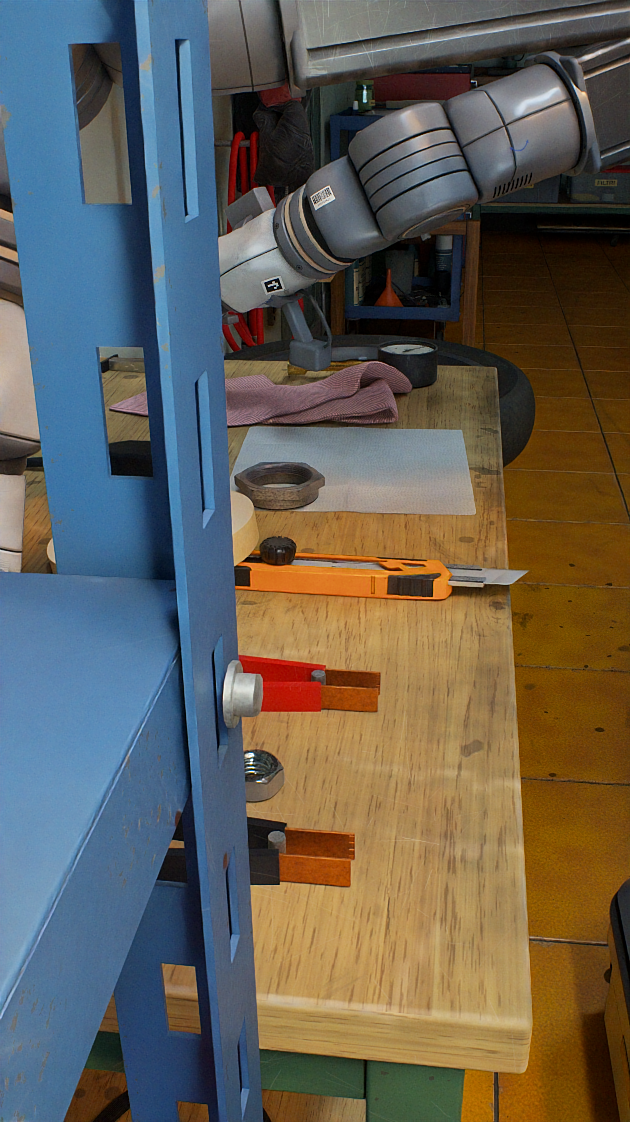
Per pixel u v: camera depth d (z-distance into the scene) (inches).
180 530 6.74
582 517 100.41
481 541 24.93
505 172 25.13
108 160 56.86
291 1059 14.00
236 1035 9.39
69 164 7.21
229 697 7.80
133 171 7.18
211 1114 11.23
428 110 24.69
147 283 7.50
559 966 51.26
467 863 15.09
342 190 26.12
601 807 62.08
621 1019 41.75
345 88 159.17
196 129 6.57
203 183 6.82
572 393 136.32
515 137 24.86
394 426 32.53
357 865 15.08
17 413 15.58
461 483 28.13
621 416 127.71
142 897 6.77
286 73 16.76
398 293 161.50
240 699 7.87
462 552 24.40
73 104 7.05
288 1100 33.72
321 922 14.09
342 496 27.34
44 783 5.99
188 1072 10.98
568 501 103.97
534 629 81.24
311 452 30.42
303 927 14.01
